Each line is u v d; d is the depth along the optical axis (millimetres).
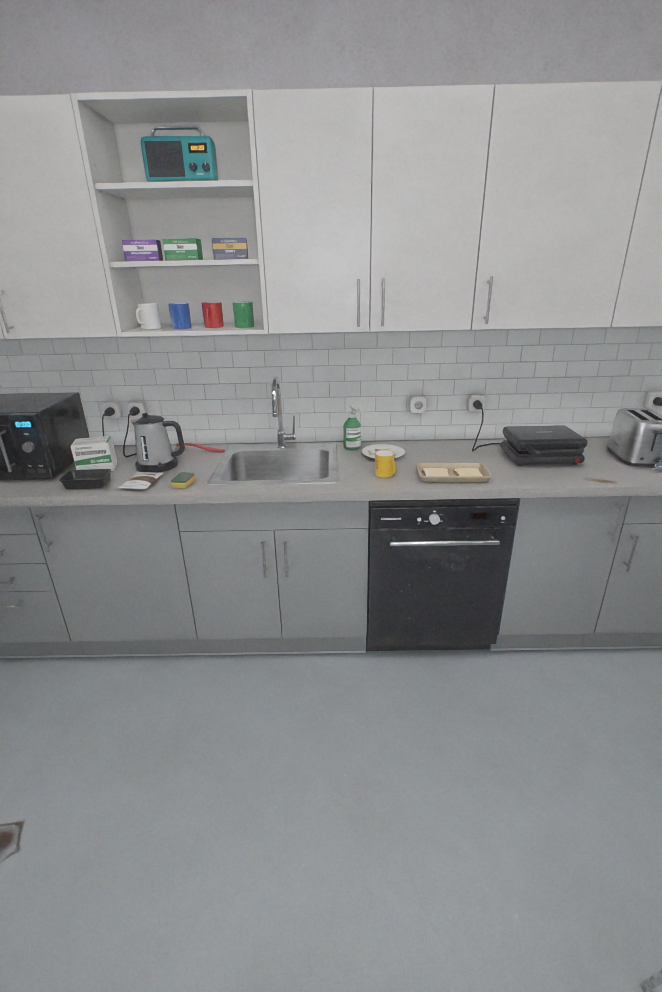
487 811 1688
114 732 2007
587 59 1843
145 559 2094
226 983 1293
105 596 2176
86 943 1376
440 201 1752
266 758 1887
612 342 2271
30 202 1752
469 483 1970
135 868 1547
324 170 1712
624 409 2215
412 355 2294
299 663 2339
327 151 1689
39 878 1526
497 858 1554
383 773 1822
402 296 1886
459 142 1679
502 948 1349
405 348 2280
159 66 1850
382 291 1839
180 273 2123
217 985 1290
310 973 1308
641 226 1787
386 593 2157
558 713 2051
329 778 1808
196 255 1879
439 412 2410
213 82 1871
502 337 2260
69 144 1679
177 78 1865
